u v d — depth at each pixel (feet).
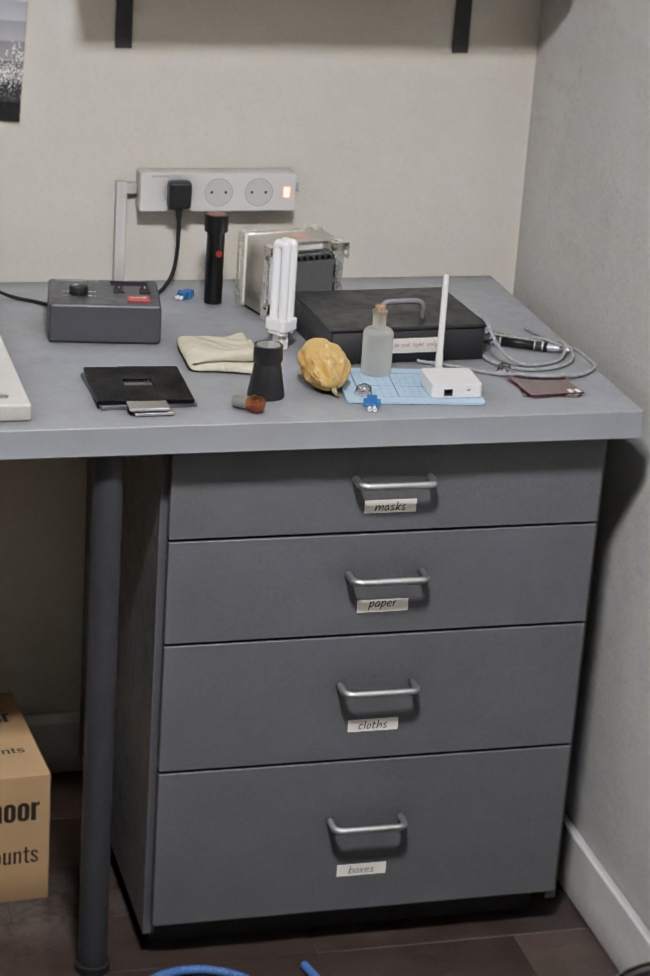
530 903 11.112
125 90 10.828
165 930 10.586
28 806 10.667
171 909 10.331
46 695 11.886
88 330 10.202
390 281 11.436
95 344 10.220
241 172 11.018
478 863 10.674
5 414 9.220
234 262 11.284
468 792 10.514
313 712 10.147
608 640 10.689
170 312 10.729
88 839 10.058
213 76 10.914
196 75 10.890
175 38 10.799
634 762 10.447
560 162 11.040
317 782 10.285
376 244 11.443
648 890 10.347
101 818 10.018
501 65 11.267
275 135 11.100
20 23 10.580
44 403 9.466
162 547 9.724
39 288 10.949
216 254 10.784
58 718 11.912
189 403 9.518
